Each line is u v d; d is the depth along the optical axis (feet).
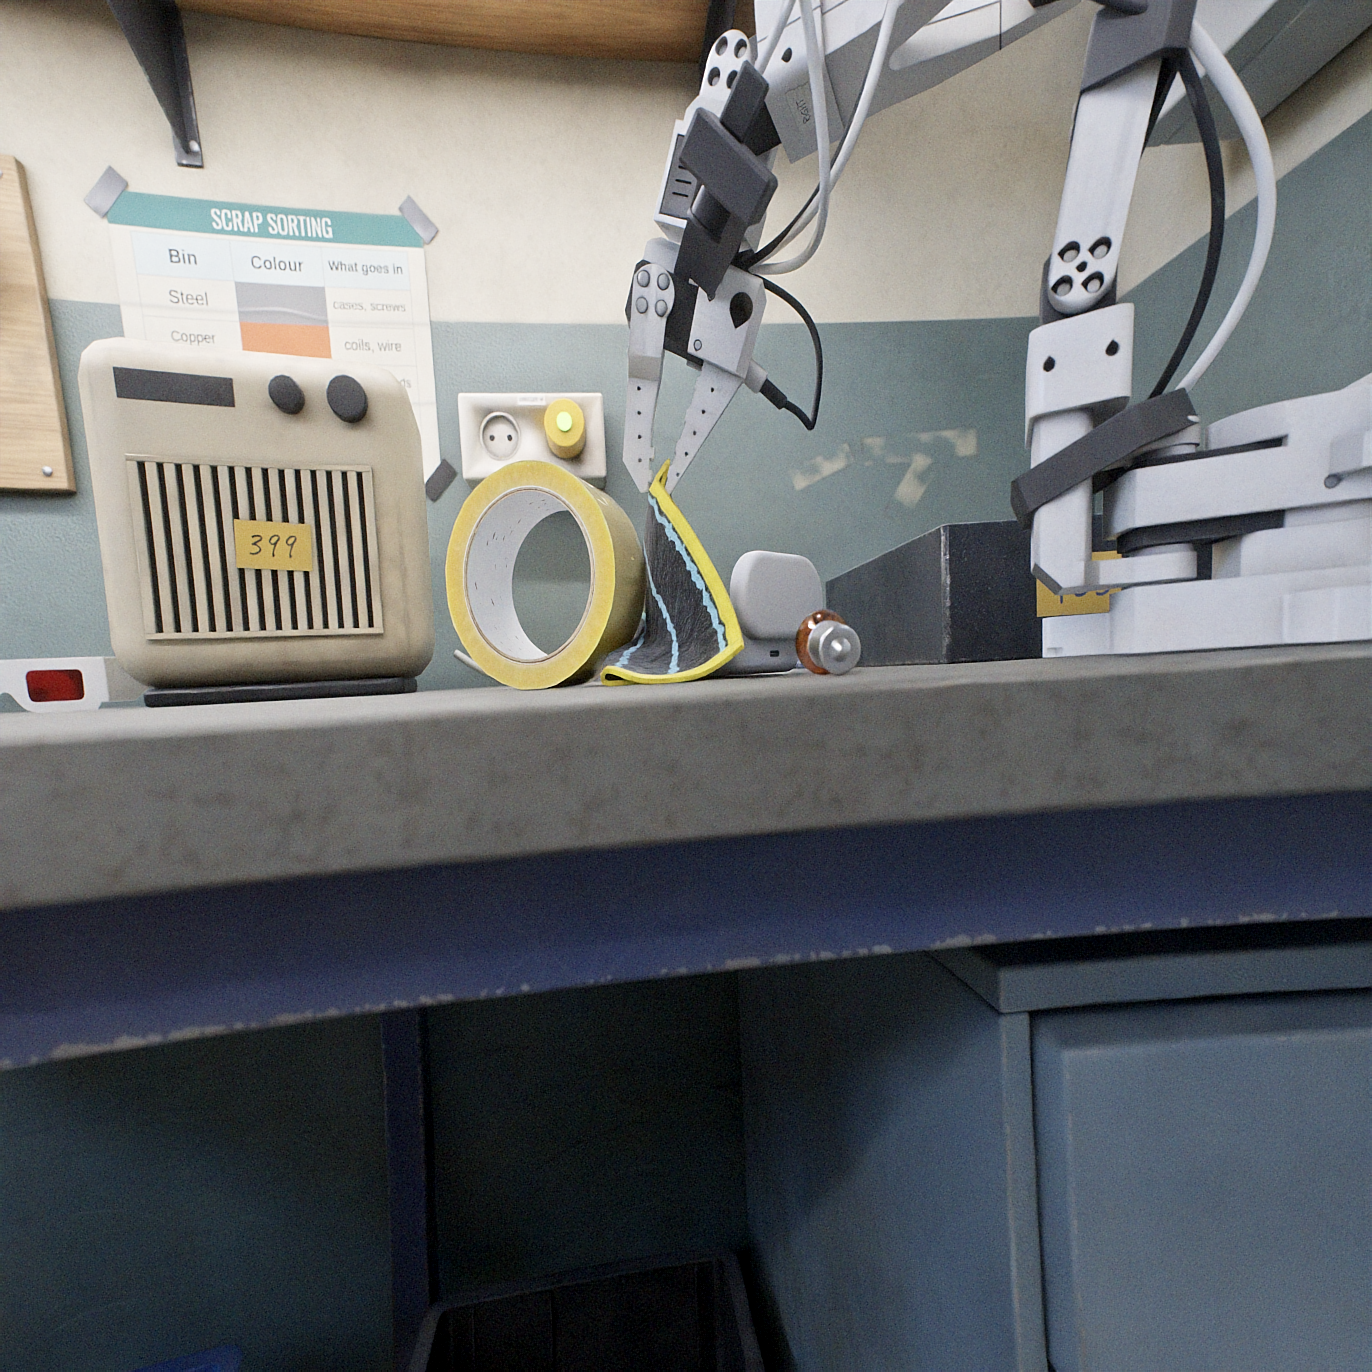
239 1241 2.682
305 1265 2.715
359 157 2.542
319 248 2.535
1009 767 0.563
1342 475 0.864
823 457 2.795
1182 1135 0.842
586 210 2.640
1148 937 0.933
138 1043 0.602
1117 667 0.573
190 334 2.502
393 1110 2.484
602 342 2.670
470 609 1.277
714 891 0.654
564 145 2.620
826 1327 1.687
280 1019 0.613
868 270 2.779
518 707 0.516
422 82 2.555
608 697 0.549
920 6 0.989
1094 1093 0.828
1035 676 0.563
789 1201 1.975
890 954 1.178
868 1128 1.328
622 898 0.644
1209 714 0.581
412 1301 2.526
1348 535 0.874
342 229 2.541
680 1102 2.860
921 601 1.457
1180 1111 0.841
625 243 2.662
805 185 2.733
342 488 1.802
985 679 0.558
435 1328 2.146
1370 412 0.855
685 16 2.482
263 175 2.510
